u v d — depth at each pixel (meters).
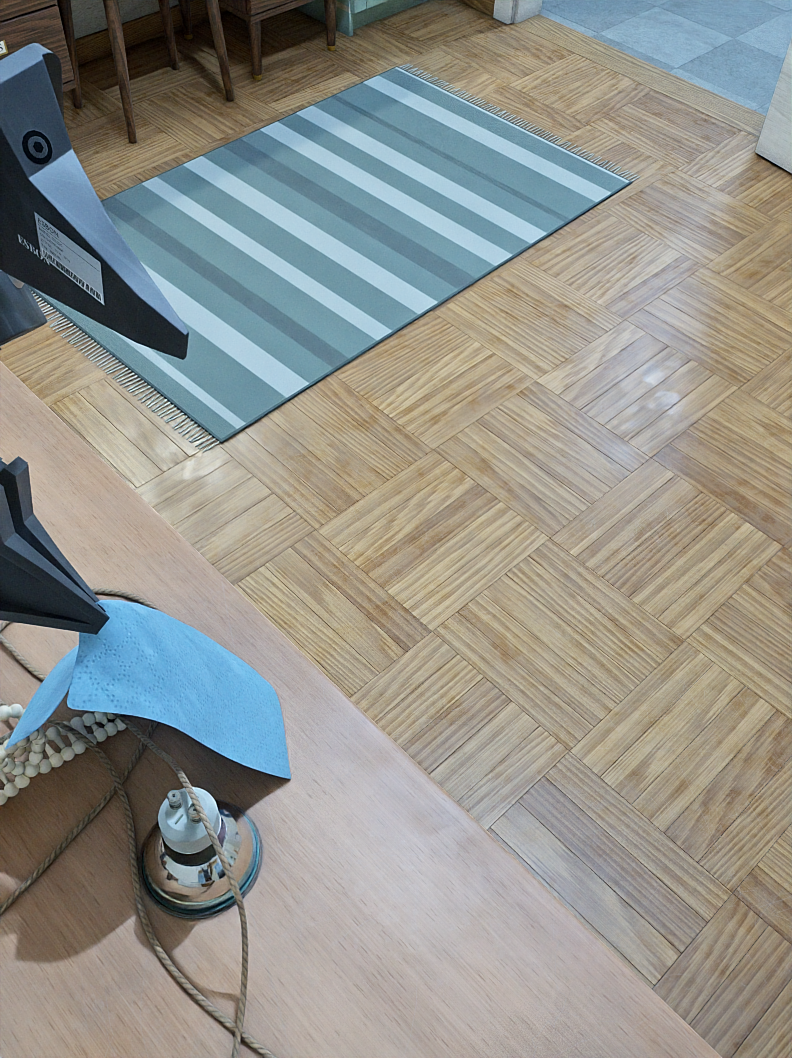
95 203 0.260
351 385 2.062
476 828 0.541
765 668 1.650
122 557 0.652
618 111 2.816
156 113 2.741
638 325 2.211
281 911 0.510
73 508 0.677
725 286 2.311
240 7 2.695
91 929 0.501
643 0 3.289
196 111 2.754
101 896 0.512
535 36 3.100
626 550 1.802
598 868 1.428
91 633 0.455
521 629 1.687
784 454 1.968
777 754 1.551
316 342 2.136
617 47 3.067
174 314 0.256
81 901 0.510
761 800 1.501
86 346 2.118
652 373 2.111
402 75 2.904
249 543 1.789
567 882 1.414
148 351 2.103
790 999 1.322
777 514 1.867
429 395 2.049
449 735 1.556
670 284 2.310
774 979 1.338
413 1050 0.470
